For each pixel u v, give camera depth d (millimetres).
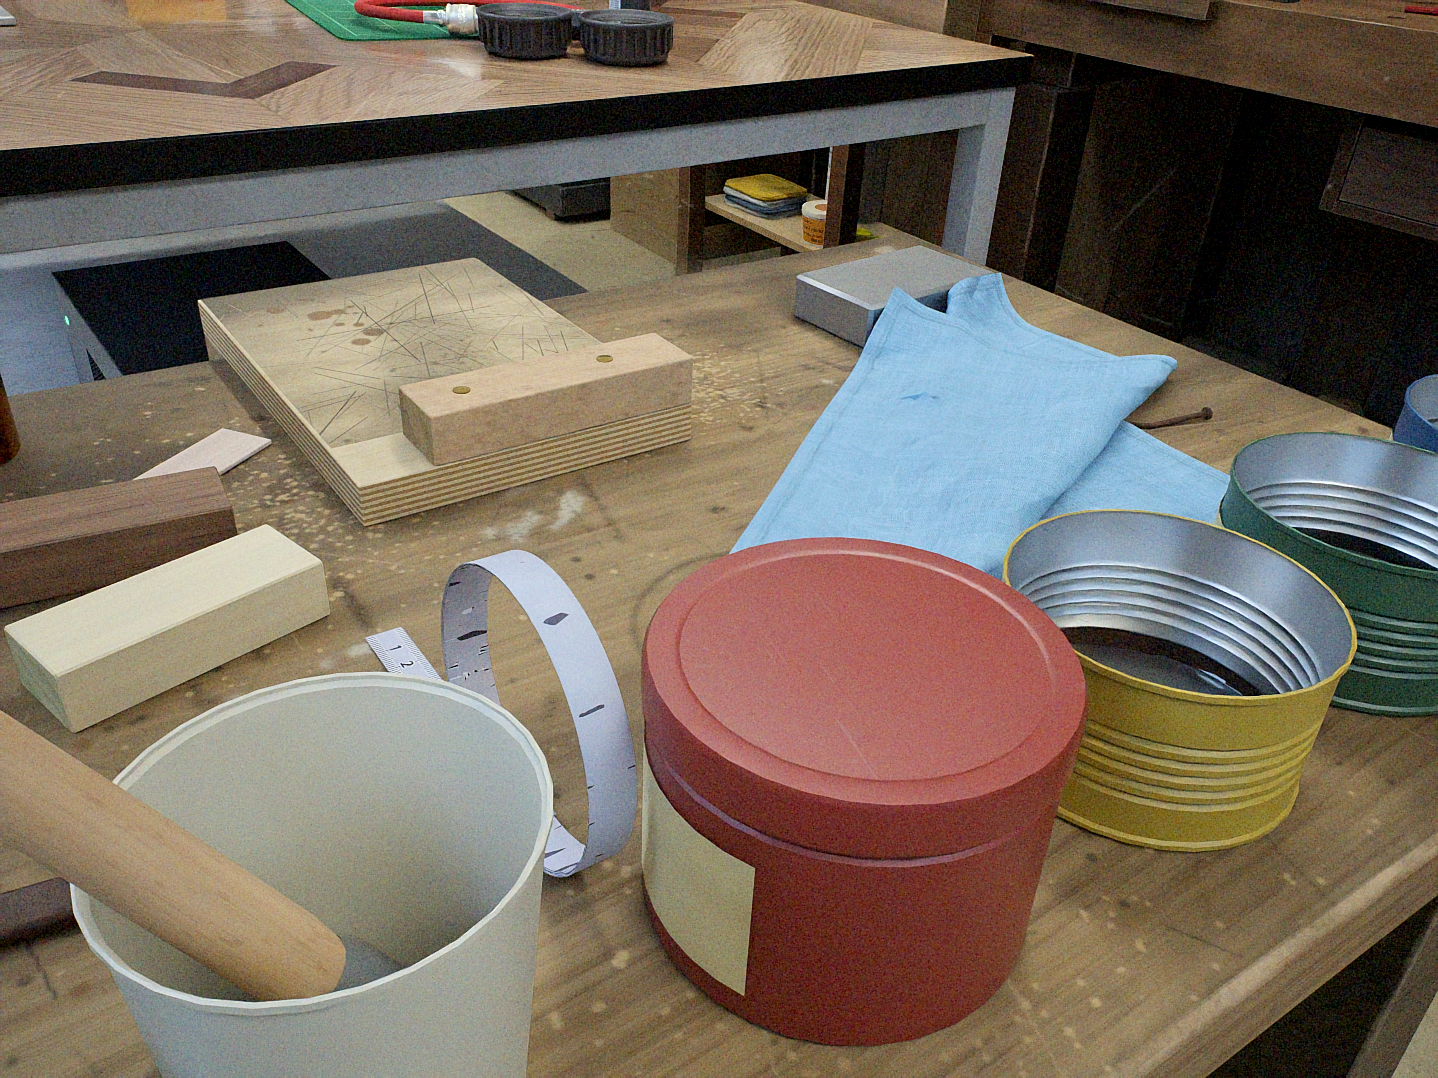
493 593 421
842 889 245
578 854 308
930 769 242
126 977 170
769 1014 271
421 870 249
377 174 1009
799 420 552
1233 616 379
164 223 930
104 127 908
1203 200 2080
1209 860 328
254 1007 166
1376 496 441
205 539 422
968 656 275
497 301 614
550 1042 270
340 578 424
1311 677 348
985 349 622
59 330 2013
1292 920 311
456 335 573
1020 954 297
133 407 531
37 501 418
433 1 1459
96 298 1466
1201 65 1499
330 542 444
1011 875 258
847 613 288
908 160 2899
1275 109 2131
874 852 237
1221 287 2305
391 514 458
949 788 237
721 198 3003
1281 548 380
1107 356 631
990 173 1447
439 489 465
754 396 572
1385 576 362
